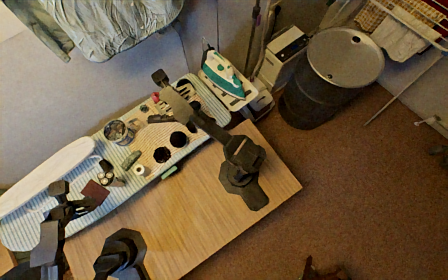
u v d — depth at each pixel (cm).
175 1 77.2
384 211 168.2
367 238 162.0
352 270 155.2
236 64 167.9
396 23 118.4
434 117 172.5
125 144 93.3
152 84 120.7
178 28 97.0
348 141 187.3
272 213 168.4
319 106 148.5
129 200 104.2
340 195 172.4
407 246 159.9
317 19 204.1
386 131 190.1
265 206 102.7
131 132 92.8
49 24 63.4
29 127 90.4
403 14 114.2
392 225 164.8
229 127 192.7
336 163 181.0
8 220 86.3
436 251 158.7
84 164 93.6
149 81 117.1
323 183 175.7
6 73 69.2
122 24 70.4
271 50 153.4
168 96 60.1
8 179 105.6
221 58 94.8
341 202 170.7
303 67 137.4
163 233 99.2
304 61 135.5
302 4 162.0
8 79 70.9
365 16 141.6
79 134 113.7
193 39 113.9
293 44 155.2
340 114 195.9
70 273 156.1
